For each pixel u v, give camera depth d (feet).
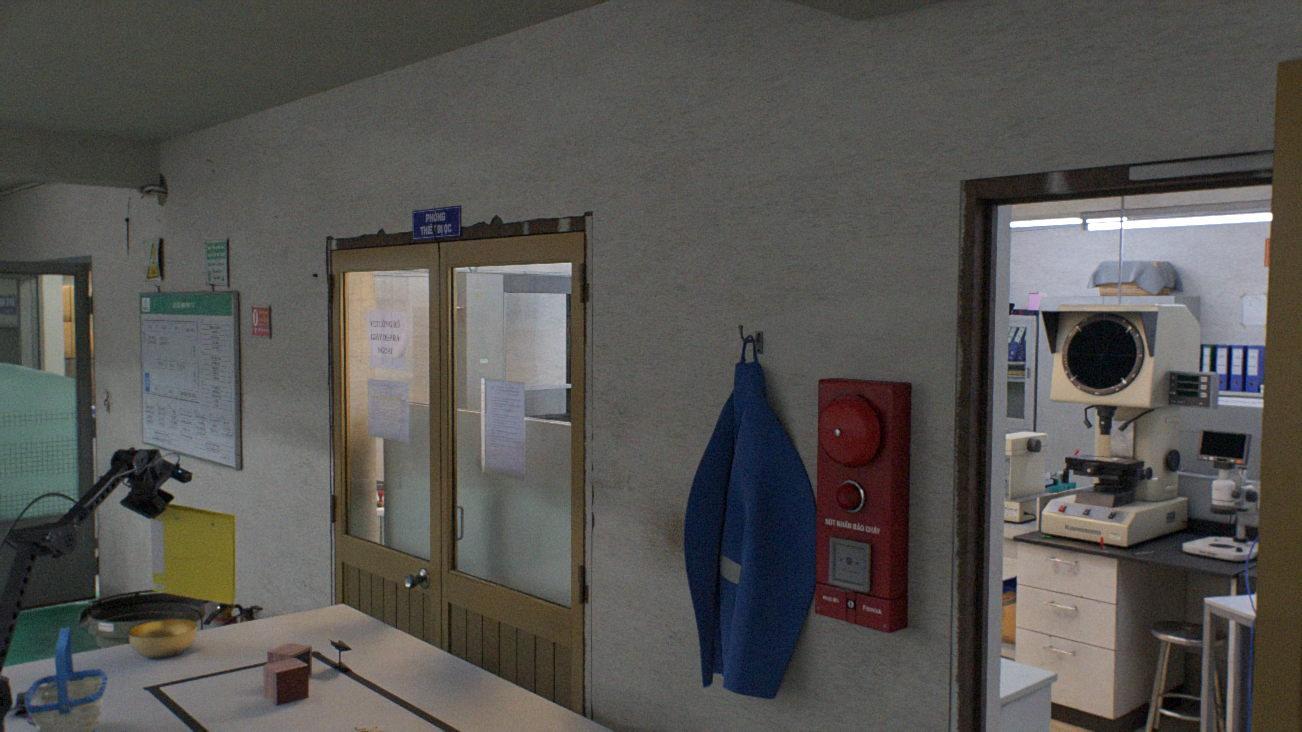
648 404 9.483
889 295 7.581
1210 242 25.927
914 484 7.484
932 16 7.254
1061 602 15.362
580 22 9.989
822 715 8.161
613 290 9.778
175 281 18.037
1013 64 6.837
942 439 7.307
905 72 7.423
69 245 22.500
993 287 7.191
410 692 9.276
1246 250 25.356
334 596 14.155
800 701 8.316
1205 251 26.016
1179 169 6.064
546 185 10.459
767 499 8.192
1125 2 6.313
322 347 14.136
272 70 12.634
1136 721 15.399
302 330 14.557
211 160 16.689
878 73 7.586
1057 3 6.613
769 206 8.369
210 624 15.556
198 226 17.189
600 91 9.813
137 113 15.555
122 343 20.198
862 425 7.356
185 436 17.705
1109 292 26.480
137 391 19.666
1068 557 15.260
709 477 8.331
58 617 20.684
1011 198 7.033
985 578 7.295
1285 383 3.159
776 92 8.278
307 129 14.224
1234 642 13.765
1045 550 15.510
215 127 16.521
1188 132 6.079
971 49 7.049
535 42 10.507
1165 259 26.702
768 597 8.189
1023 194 6.836
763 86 8.373
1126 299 25.954
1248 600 12.146
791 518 8.236
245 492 16.180
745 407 8.291
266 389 15.491
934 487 7.367
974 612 7.309
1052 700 15.520
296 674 9.067
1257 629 3.239
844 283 7.865
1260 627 3.233
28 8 10.131
